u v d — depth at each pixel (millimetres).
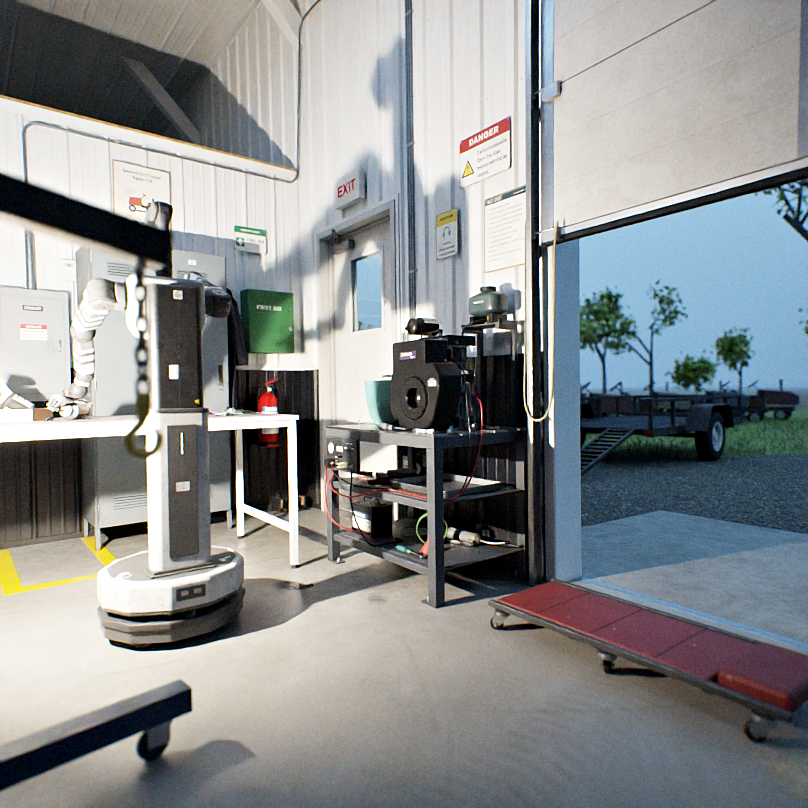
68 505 3705
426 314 3393
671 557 3120
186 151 4100
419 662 1944
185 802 1311
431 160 3346
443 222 3245
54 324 3546
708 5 2051
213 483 3784
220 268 3797
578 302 2765
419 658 1972
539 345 2669
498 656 1980
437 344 2590
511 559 2934
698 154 2083
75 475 3713
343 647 2065
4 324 3400
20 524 3555
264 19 5036
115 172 3827
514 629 2199
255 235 4408
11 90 6659
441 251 3265
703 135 2069
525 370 2674
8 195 911
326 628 2231
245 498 4404
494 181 2961
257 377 4448
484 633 2166
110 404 3415
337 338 4392
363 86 3876
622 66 2309
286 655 2011
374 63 3769
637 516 4139
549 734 1538
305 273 4593
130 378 3478
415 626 2237
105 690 1806
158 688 1499
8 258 3507
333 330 4410
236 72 5517
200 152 4158
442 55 3248
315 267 4462
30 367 3476
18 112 3519
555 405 2671
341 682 1820
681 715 1625
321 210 4359
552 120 2576
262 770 1411
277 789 1344
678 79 2134
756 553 3201
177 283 2259
